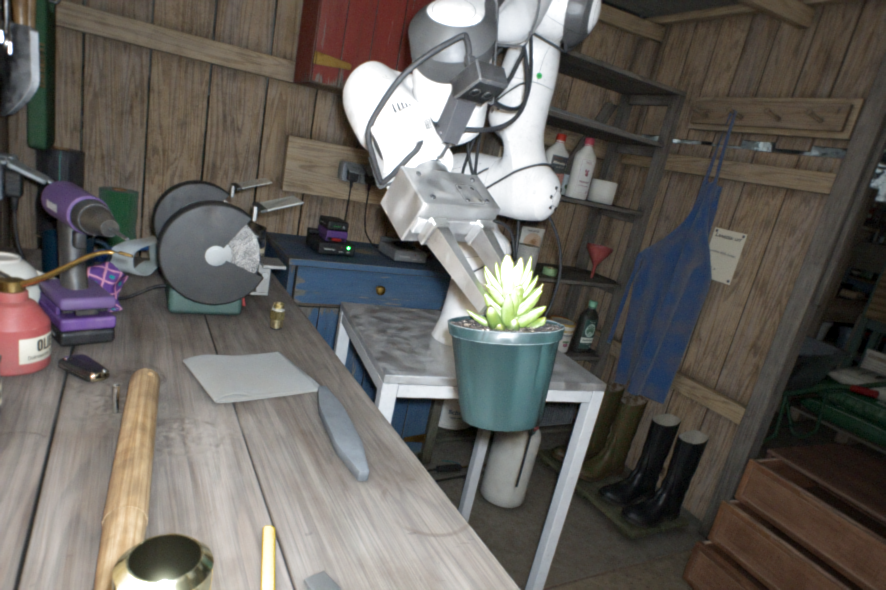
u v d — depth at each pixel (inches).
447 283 81.14
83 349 32.38
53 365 29.88
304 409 30.89
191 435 26.19
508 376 20.97
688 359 94.87
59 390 27.61
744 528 64.96
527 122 40.80
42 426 24.51
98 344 33.40
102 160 71.35
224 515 21.45
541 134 41.73
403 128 23.44
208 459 24.67
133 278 46.63
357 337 44.38
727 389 88.54
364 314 48.75
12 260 34.44
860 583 55.79
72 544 18.60
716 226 91.22
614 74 86.75
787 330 79.04
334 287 73.25
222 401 29.66
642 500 92.97
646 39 101.55
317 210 86.49
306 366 36.52
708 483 90.76
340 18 68.30
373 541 21.77
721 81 91.30
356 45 70.25
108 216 29.42
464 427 98.07
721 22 91.68
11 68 45.44
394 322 48.27
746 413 83.79
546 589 70.86
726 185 89.93
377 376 38.57
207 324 40.46
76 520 19.66
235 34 73.38
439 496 25.56
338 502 23.65
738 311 87.43
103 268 38.81
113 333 33.80
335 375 36.09
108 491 20.08
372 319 47.83
